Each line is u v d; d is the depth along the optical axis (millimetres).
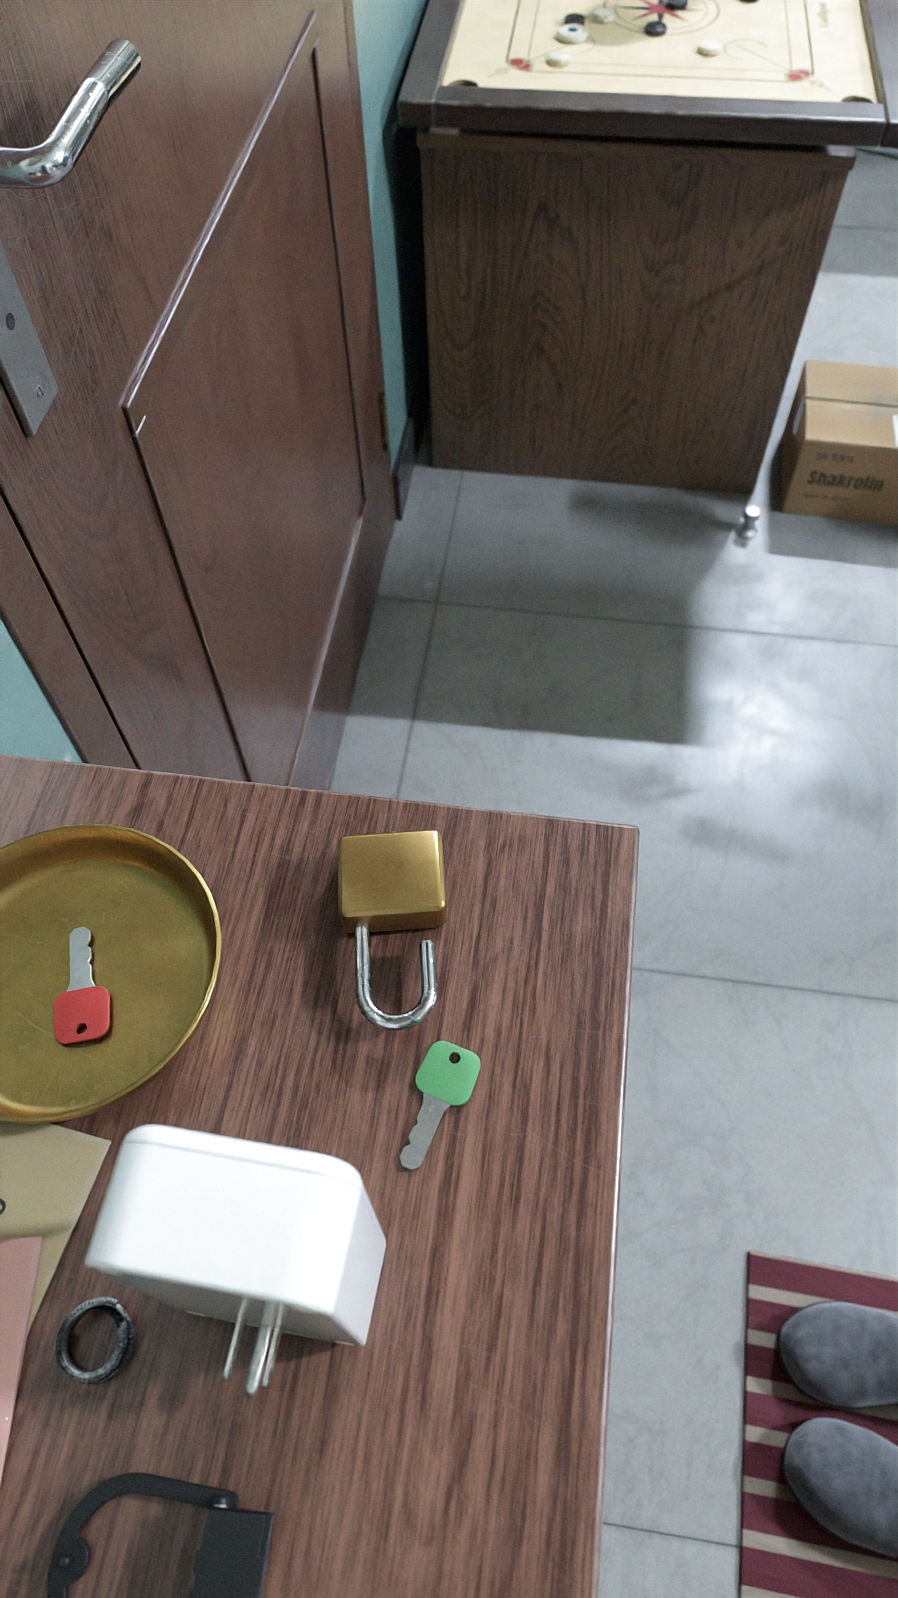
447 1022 417
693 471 1786
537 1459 337
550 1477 335
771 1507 1031
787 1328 1086
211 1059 410
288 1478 336
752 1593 995
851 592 1685
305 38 977
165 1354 356
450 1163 388
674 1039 1293
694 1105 1249
